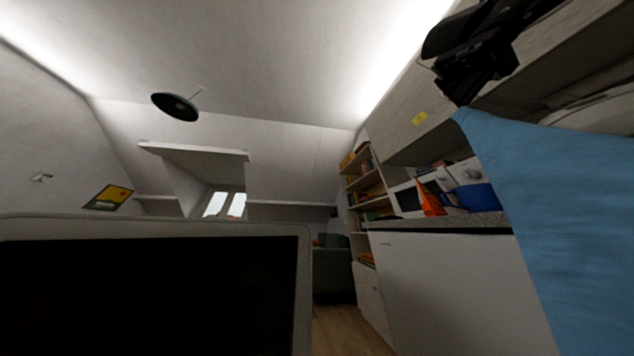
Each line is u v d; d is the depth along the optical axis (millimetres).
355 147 2120
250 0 873
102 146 1739
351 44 1075
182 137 1848
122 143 1815
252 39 1053
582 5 324
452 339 289
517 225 137
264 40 1058
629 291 89
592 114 294
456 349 281
